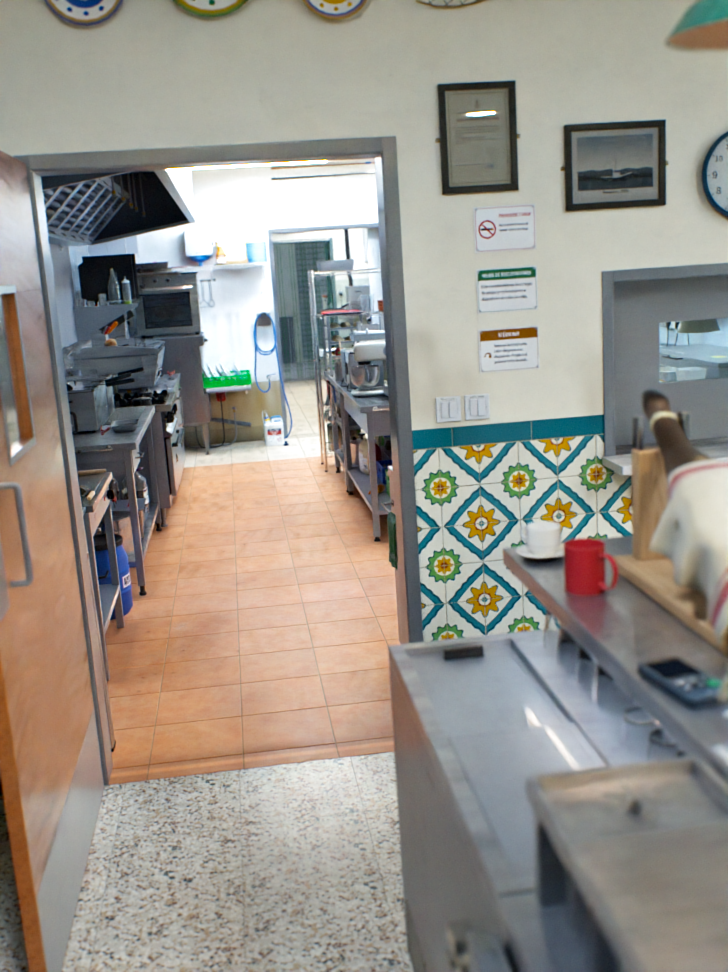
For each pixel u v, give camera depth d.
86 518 4.541
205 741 4.033
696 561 1.769
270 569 6.278
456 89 3.394
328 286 16.213
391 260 3.486
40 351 3.205
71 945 2.847
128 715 4.318
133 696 4.510
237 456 10.158
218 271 10.613
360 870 3.110
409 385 3.580
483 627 3.799
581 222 3.549
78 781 3.193
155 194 9.099
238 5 3.245
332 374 8.416
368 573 6.068
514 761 1.848
